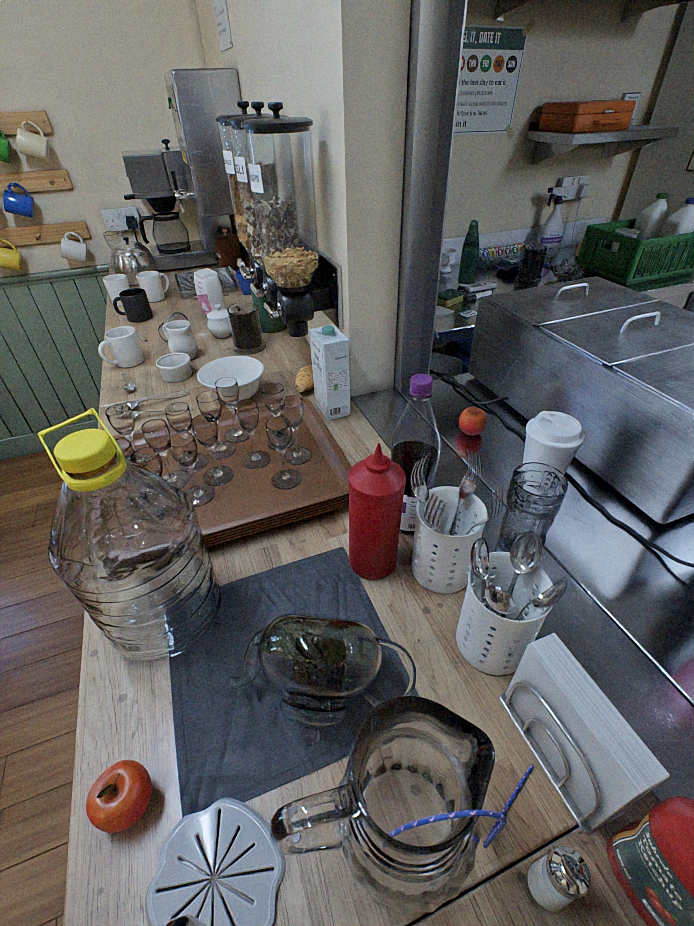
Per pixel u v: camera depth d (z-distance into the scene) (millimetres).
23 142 1680
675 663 597
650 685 576
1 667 1543
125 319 1571
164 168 1762
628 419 770
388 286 997
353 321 1016
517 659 565
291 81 969
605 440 826
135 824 479
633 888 411
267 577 717
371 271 962
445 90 817
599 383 807
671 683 581
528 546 560
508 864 449
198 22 1736
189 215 2099
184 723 553
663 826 364
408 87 786
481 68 1562
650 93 1841
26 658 1566
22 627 1659
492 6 1469
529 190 1898
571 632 634
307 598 686
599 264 1784
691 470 691
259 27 1076
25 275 1990
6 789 1269
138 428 1052
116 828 449
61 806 1235
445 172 877
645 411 736
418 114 835
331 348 944
